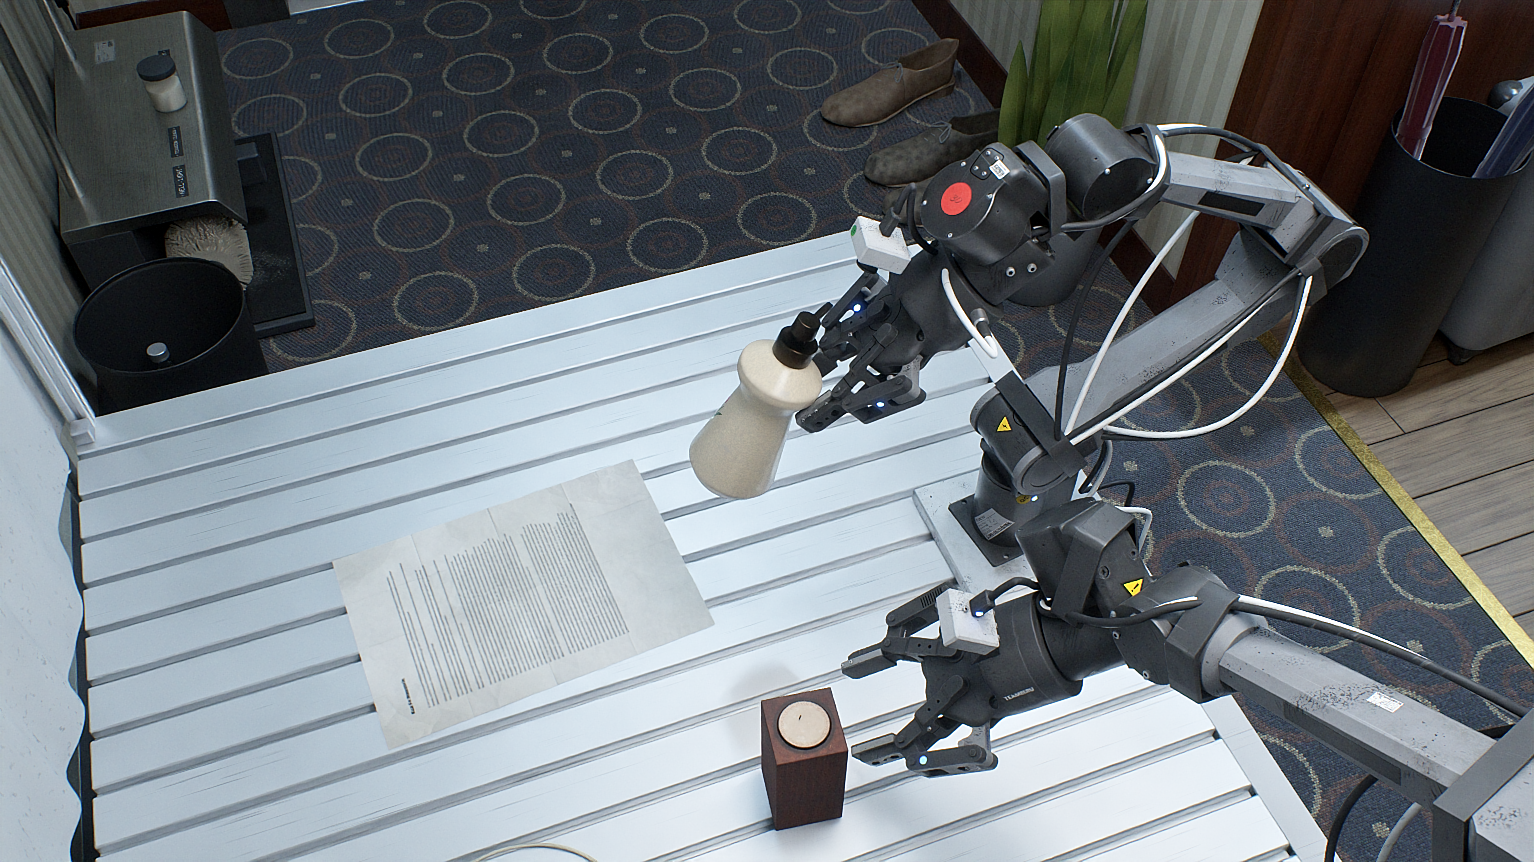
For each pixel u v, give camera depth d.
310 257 2.564
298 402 1.382
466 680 1.166
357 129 2.817
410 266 2.547
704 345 1.424
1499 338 2.296
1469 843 0.647
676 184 2.699
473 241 2.592
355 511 1.291
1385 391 2.313
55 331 2.059
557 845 1.068
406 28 3.055
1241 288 1.128
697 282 1.487
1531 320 2.291
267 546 1.259
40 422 1.270
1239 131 2.066
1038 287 2.420
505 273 2.534
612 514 1.281
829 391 1.016
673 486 1.303
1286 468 2.226
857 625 1.201
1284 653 0.760
